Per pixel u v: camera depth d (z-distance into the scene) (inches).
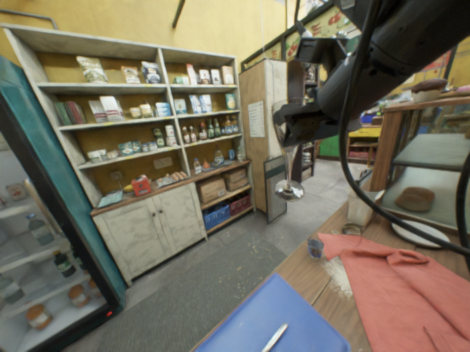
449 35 3.71
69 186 38.19
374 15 4.23
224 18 67.87
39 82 37.14
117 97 52.08
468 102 15.44
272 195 70.14
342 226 22.94
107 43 41.65
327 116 7.29
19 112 29.34
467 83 186.20
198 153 73.57
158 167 64.10
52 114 38.22
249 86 62.12
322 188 100.43
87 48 42.53
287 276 17.02
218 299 45.45
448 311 11.90
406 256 16.34
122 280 51.37
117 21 48.40
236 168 81.60
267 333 10.55
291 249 58.68
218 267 55.56
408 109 18.89
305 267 17.71
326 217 73.13
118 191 54.76
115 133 53.70
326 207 80.53
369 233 21.01
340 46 6.46
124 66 49.14
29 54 36.87
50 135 37.38
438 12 3.53
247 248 61.96
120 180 57.35
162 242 56.31
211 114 63.62
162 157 64.39
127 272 51.21
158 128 57.61
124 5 48.60
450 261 16.10
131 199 48.24
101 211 43.92
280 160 68.36
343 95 5.90
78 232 35.41
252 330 10.82
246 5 72.72
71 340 39.65
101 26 46.60
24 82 34.11
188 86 55.01
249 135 71.11
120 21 48.80
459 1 3.29
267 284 13.67
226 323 11.46
